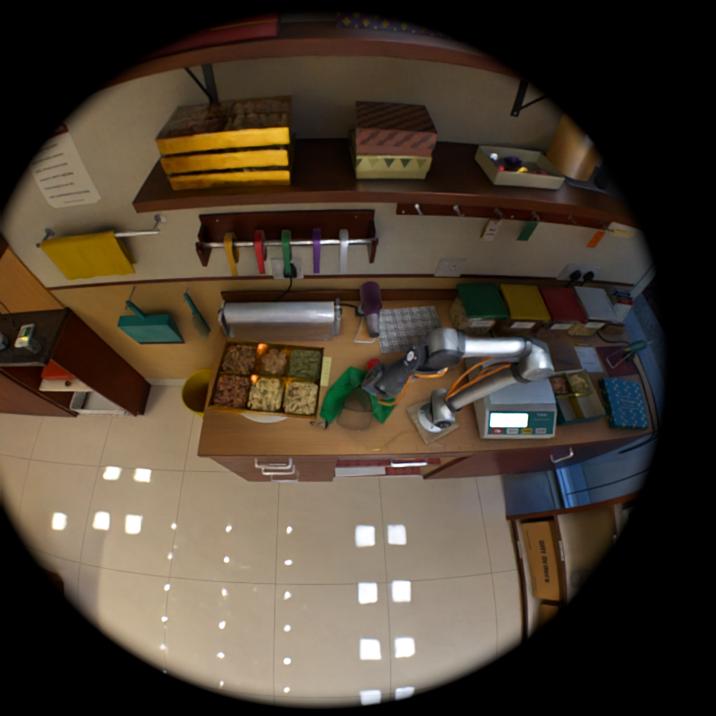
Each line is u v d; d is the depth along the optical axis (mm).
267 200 652
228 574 1560
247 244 972
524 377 667
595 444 1112
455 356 628
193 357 1801
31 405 1742
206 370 1751
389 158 617
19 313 1345
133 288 1256
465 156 723
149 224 991
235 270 1020
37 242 1009
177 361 1843
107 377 1650
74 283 1221
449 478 1798
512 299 1135
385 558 1594
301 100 685
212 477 1821
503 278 1230
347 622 1441
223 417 1077
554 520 1356
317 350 1082
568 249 1073
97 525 1666
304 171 679
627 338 1223
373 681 1282
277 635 1411
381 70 622
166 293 1303
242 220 980
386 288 1292
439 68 607
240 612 1466
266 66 614
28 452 1874
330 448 1019
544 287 1163
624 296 1153
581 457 1370
